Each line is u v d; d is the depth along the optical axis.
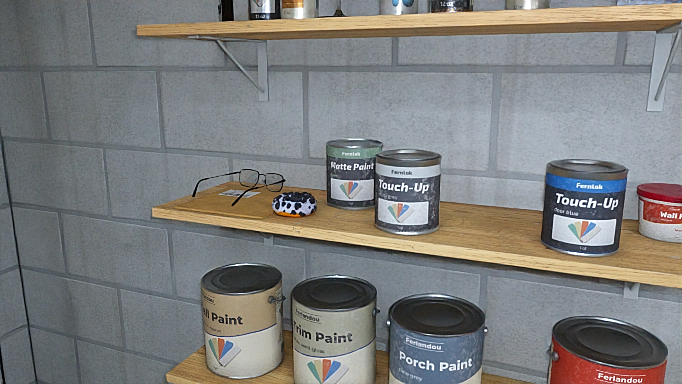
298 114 1.183
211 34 0.937
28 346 1.737
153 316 1.495
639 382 0.811
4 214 1.622
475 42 1.005
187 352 1.472
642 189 0.855
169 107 1.320
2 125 1.577
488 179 1.049
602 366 0.818
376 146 1.017
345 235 0.893
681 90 0.893
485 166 1.046
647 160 0.934
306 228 0.921
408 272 1.159
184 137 1.321
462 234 0.878
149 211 1.418
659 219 0.834
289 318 1.310
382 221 0.892
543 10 0.706
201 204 1.054
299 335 1.045
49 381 1.748
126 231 1.469
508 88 1.000
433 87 1.054
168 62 1.292
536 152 1.004
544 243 0.821
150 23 1.289
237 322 1.083
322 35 0.989
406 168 0.850
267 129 1.222
